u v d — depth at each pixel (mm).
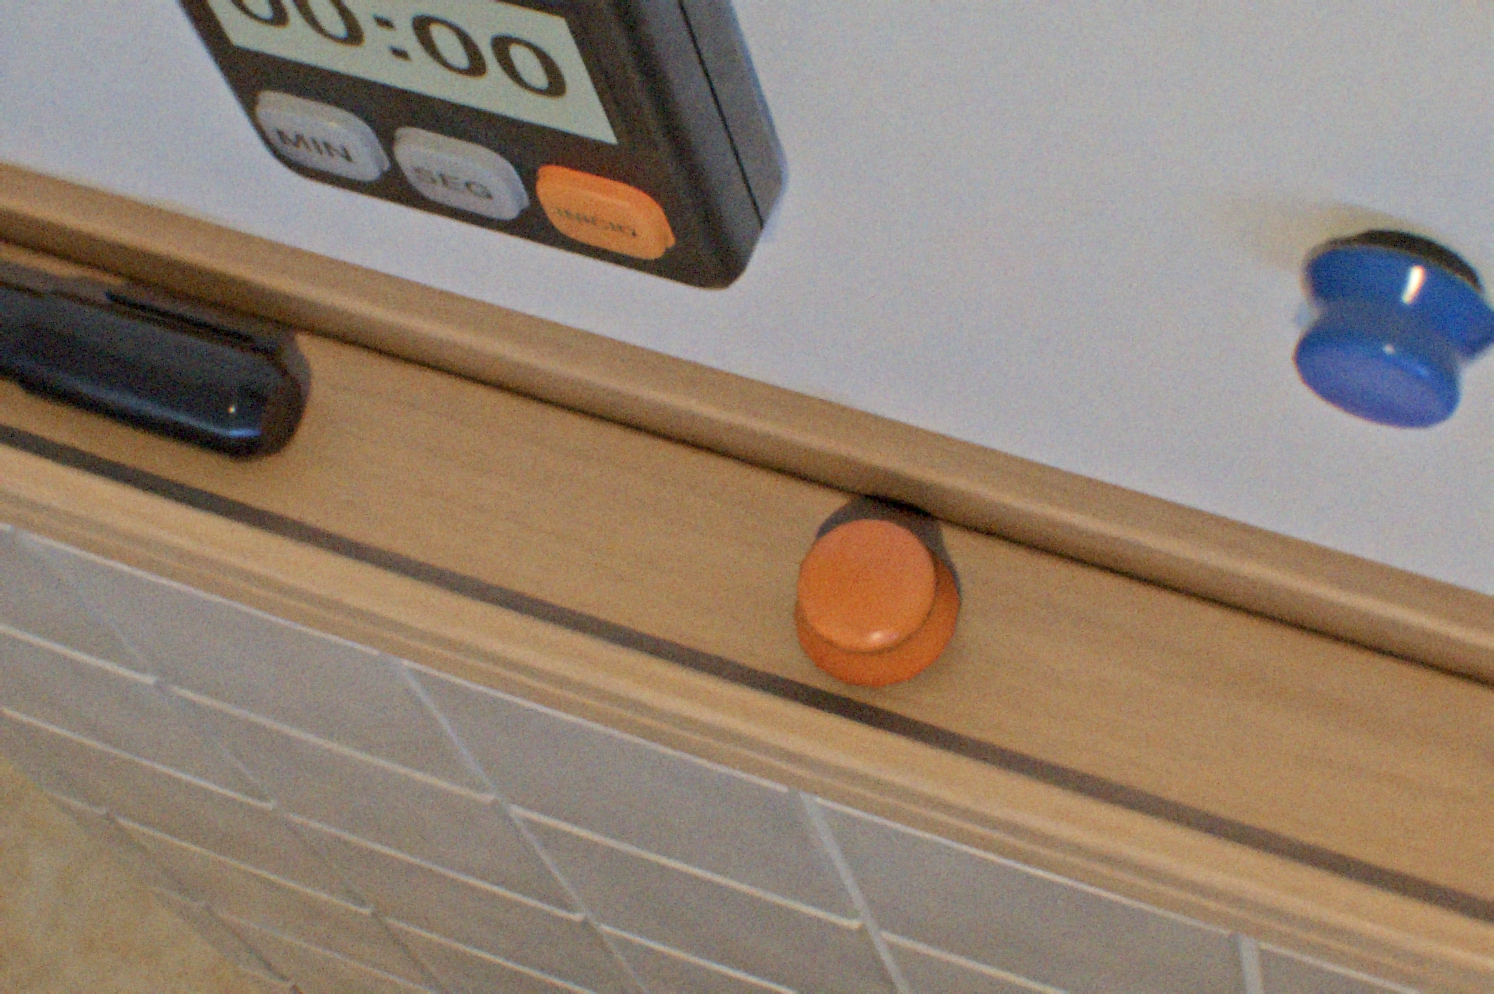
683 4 353
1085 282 401
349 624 484
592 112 363
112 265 515
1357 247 354
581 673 461
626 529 479
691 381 474
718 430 475
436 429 492
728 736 457
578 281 465
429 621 469
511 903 935
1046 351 424
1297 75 337
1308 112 343
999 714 457
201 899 1157
